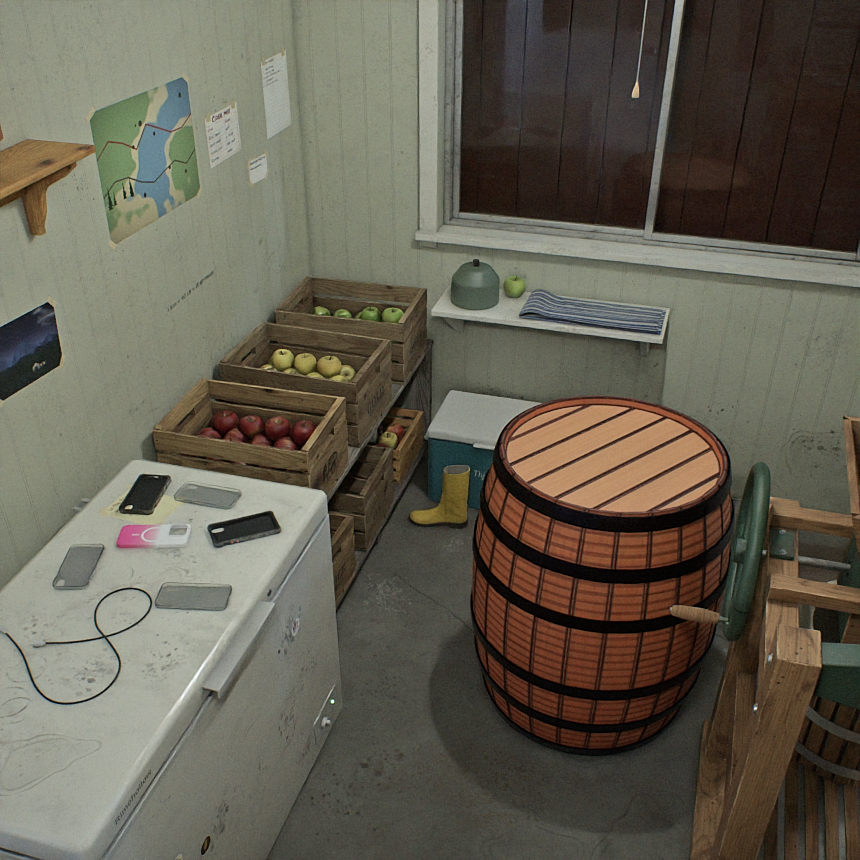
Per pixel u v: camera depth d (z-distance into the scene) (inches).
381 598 129.43
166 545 87.42
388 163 133.56
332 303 143.52
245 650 78.35
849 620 78.28
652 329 126.51
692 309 133.04
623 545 89.66
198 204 111.42
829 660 64.46
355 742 109.54
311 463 105.26
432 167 131.46
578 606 93.37
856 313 127.05
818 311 128.31
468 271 131.55
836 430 137.03
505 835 99.61
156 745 69.52
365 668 118.93
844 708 81.24
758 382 136.29
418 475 153.18
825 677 64.86
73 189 89.45
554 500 90.38
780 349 132.70
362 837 99.44
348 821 101.01
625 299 134.95
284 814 99.11
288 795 99.30
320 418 115.37
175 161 105.15
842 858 79.96
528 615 96.89
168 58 100.53
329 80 129.40
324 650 102.46
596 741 105.62
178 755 72.95
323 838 99.34
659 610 93.56
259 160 124.03
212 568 85.23
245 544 87.99
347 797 103.46
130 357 103.35
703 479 94.69
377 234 140.01
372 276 144.05
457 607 127.96
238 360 123.34
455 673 118.23
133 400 105.36
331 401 113.55
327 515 96.44
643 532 89.26
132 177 98.01
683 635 96.91
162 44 99.06
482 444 138.72
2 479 86.90
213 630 78.82
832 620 89.82
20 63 80.01
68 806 64.93
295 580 90.50
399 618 126.24
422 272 141.38
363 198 137.50
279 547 87.63
